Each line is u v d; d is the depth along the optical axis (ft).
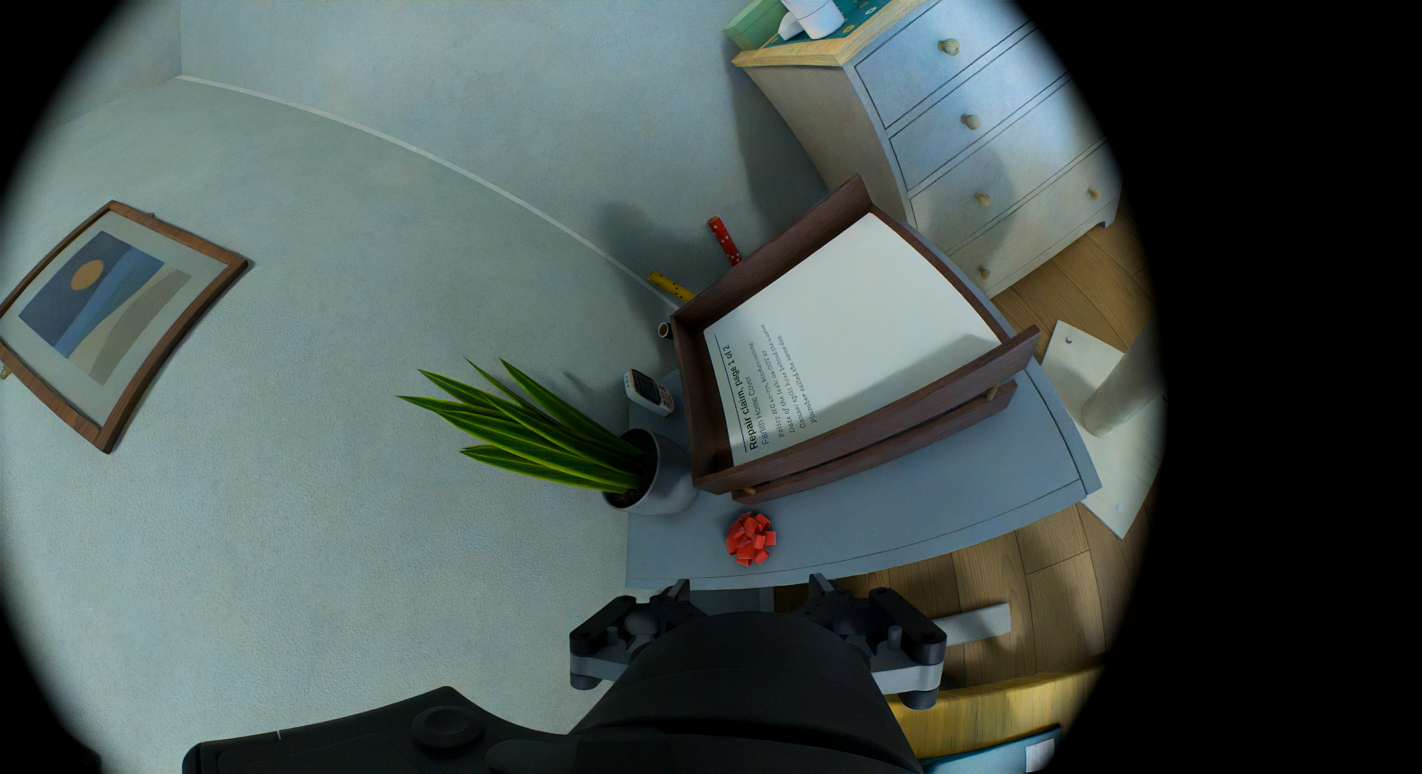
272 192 1.200
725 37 1.188
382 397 1.266
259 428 0.873
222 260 0.886
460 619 1.039
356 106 1.768
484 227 2.231
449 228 1.995
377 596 0.905
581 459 1.111
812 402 0.762
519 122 2.087
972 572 0.856
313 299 1.209
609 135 2.141
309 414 1.032
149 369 0.555
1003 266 0.789
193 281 0.774
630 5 1.119
